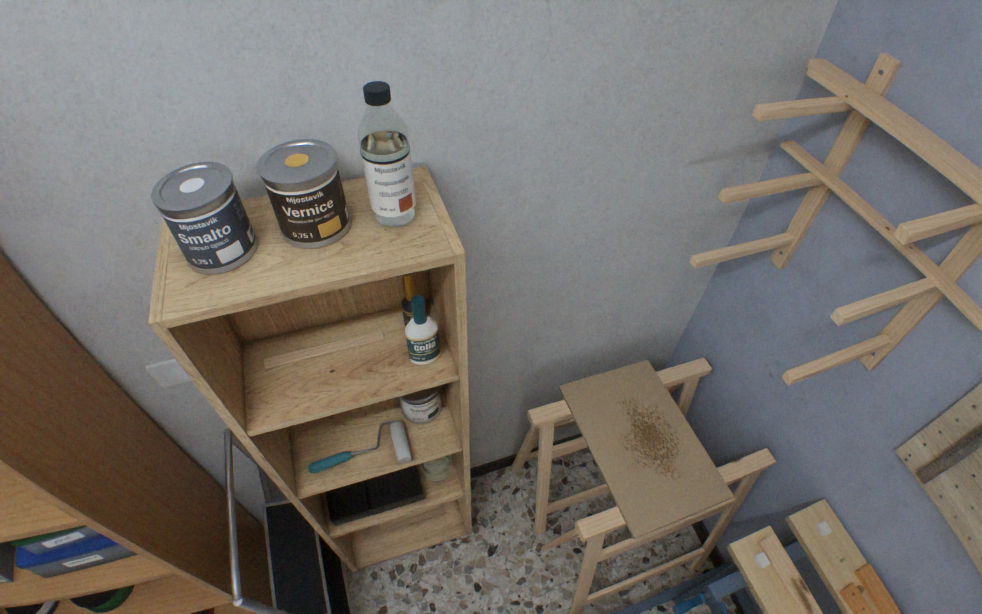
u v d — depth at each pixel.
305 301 1.004
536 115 0.894
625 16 0.803
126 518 0.902
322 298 1.014
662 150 1.059
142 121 0.673
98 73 0.604
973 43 0.680
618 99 0.925
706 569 1.814
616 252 1.269
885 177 0.916
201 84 0.668
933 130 0.799
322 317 1.054
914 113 0.825
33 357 0.745
